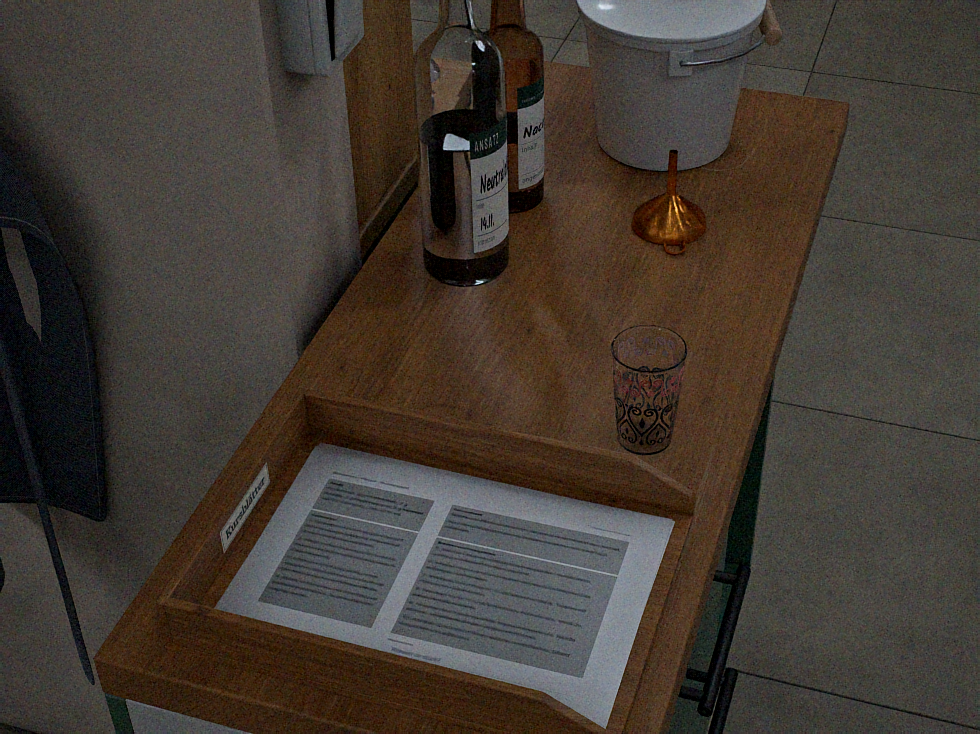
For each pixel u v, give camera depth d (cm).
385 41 151.9
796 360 265.7
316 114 130.9
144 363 145.7
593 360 130.6
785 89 342.1
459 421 117.1
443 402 126.7
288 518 115.2
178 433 150.6
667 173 154.1
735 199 150.0
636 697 102.0
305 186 131.5
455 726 100.5
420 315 136.3
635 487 114.6
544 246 144.4
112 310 142.6
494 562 111.1
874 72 347.3
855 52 355.2
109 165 131.2
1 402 155.1
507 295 138.3
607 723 99.5
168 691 105.3
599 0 148.2
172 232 133.7
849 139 324.3
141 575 167.8
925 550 229.0
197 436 149.9
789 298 137.0
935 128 327.0
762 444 196.7
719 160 155.9
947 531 232.1
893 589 223.0
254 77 120.2
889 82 343.9
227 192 128.7
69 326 144.8
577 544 112.3
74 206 135.7
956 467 243.2
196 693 104.2
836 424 252.1
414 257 143.5
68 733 195.1
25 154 133.7
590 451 114.1
